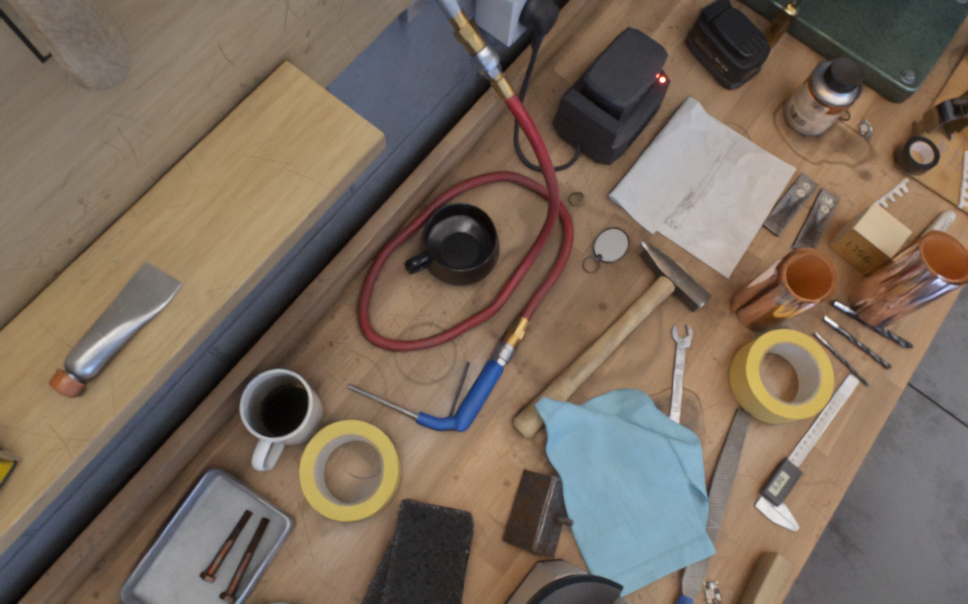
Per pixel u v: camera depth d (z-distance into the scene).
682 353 0.874
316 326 0.858
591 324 0.881
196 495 0.772
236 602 0.730
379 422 0.828
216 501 0.788
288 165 0.470
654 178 0.938
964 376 1.849
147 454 0.780
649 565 0.796
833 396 0.870
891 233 0.876
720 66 0.977
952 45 1.046
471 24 0.608
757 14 1.040
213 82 0.448
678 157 0.954
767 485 0.824
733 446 0.839
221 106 0.470
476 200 0.921
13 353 0.422
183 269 0.444
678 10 1.033
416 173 0.861
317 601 0.767
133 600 0.739
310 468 0.760
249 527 0.782
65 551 0.711
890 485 1.751
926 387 1.833
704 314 0.894
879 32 1.001
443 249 0.889
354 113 0.485
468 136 0.896
